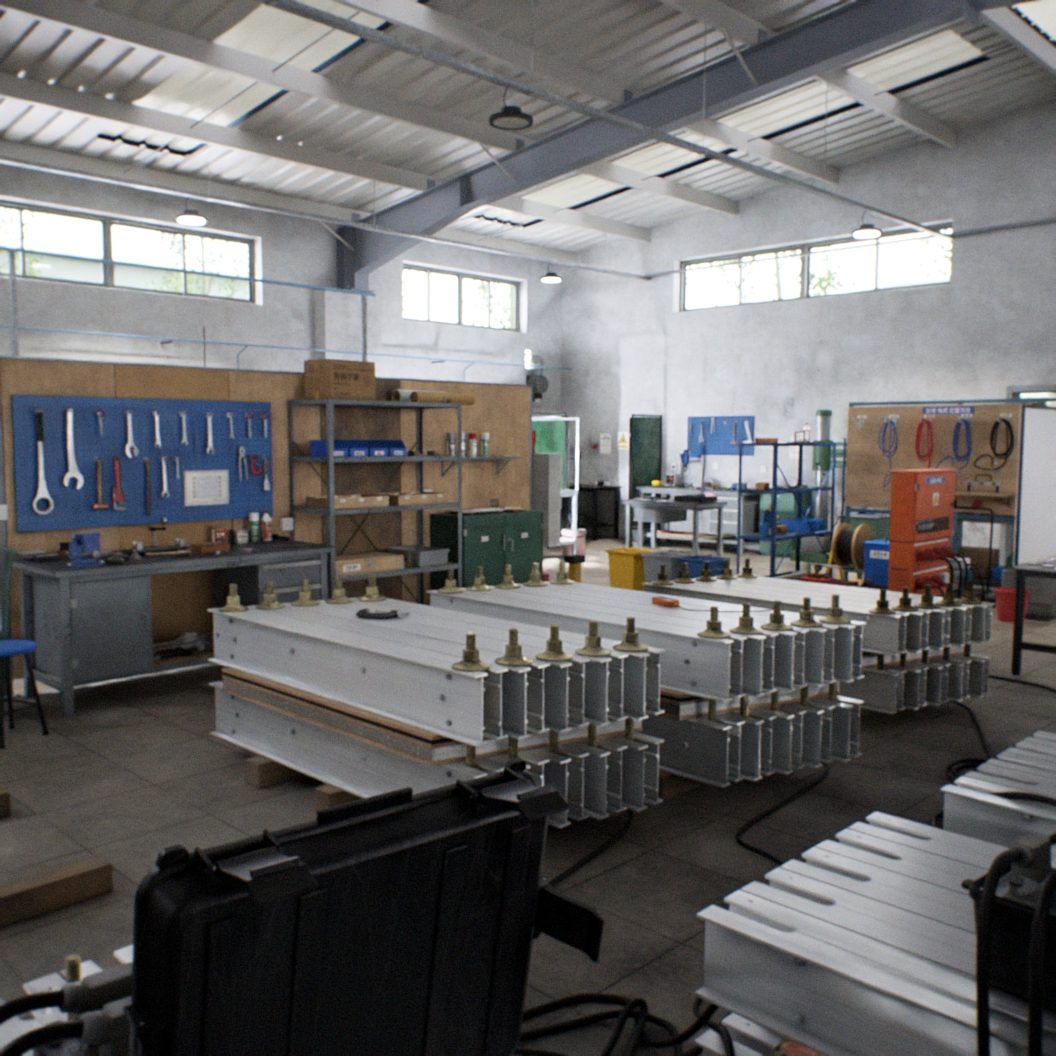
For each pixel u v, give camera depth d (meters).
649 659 3.963
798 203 13.152
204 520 6.762
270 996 1.038
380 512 7.830
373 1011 1.135
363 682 4.026
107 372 6.260
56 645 5.725
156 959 0.972
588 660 3.779
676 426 14.729
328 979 1.082
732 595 5.969
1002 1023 1.730
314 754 4.308
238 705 4.740
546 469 8.896
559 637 4.186
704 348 14.307
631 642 3.940
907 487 7.295
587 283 15.753
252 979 1.019
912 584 7.350
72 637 5.564
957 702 5.894
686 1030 2.473
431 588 8.227
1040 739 3.365
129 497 6.389
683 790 4.403
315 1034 1.085
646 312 14.985
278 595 6.475
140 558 5.859
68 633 5.542
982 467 9.570
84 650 5.616
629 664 3.917
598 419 15.764
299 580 6.580
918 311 12.134
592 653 3.830
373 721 3.893
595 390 15.771
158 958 0.969
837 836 2.546
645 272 14.953
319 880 1.041
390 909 1.114
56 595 5.679
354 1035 1.126
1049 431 6.941
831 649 4.457
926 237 11.953
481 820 1.172
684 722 4.314
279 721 4.491
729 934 2.107
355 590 7.709
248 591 6.457
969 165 11.617
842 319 12.822
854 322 12.712
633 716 3.884
